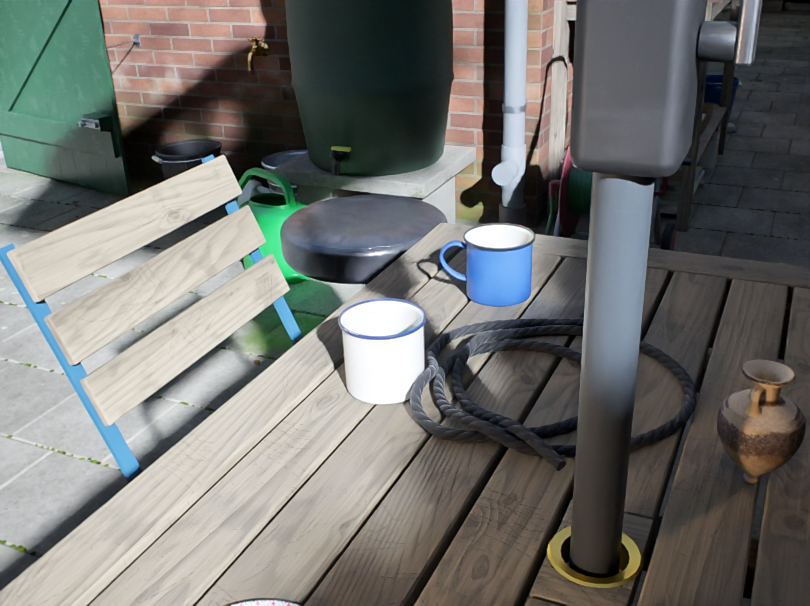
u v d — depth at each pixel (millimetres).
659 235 2977
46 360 2553
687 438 793
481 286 1053
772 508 699
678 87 470
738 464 712
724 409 705
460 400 852
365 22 2723
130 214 1144
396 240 1588
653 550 663
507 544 672
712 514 695
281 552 673
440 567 652
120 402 1058
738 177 3905
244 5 3565
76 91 3860
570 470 755
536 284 1117
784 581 626
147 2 3764
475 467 764
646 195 520
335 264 1576
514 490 733
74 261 1052
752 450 685
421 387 851
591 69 483
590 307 560
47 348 2622
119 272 3151
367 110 2852
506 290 1047
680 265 1155
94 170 4004
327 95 2857
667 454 771
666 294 1075
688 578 632
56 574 659
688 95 478
